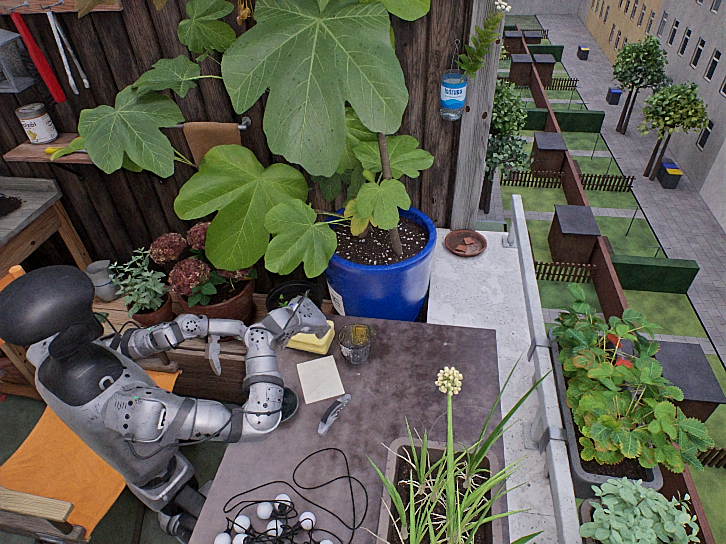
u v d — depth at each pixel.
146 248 2.066
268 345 0.849
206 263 1.897
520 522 0.939
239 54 0.791
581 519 0.803
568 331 0.972
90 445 0.801
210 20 1.023
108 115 1.105
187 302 1.708
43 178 1.888
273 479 0.968
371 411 1.084
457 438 1.023
